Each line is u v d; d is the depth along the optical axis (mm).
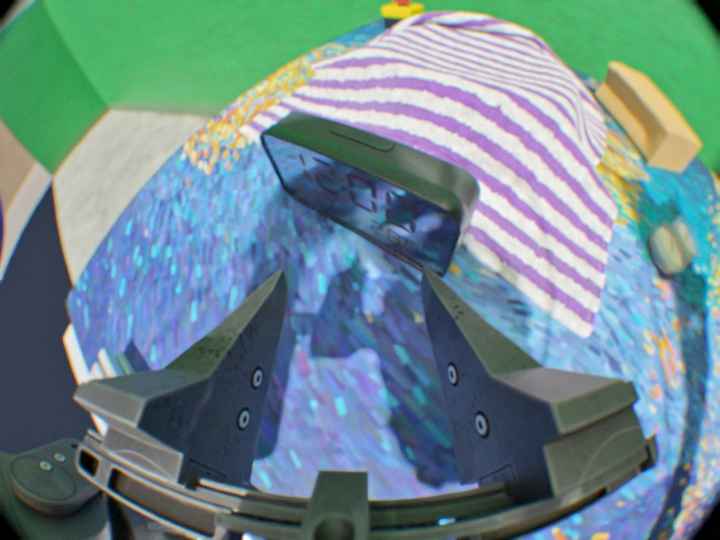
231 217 245
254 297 90
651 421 105
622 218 189
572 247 182
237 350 71
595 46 339
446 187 130
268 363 92
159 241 249
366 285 197
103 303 227
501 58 220
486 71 205
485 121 181
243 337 75
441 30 248
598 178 172
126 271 240
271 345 94
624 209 193
